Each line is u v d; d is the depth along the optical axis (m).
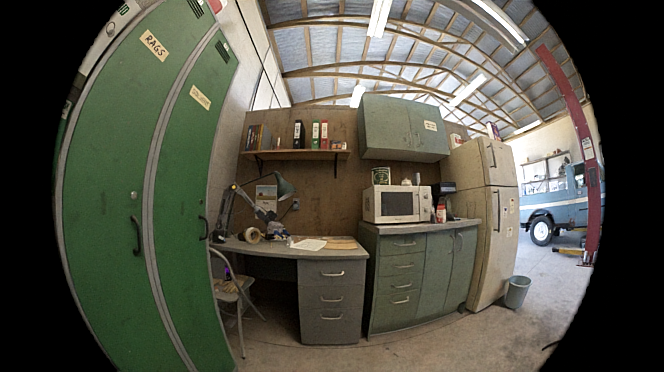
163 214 0.315
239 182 1.497
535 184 2.527
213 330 0.408
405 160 1.526
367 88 4.001
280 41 2.021
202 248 0.490
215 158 1.146
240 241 1.011
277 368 0.527
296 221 1.461
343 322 0.795
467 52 2.077
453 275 0.858
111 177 0.132
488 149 0.863
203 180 0.521
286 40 2.033
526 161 2.775
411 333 0.797
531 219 1.610
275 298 1.358
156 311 0.190
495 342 0.321
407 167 1.535
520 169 3.278
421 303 0.836
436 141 1.259
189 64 0.313
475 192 0.998
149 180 0.264
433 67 2.919
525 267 0.914
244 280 0.917
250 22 1.097
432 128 1.274
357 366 0.572
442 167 1.471
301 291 0.820
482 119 4.024
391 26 1.907
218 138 1.158
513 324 0.340
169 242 0.327
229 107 1.249
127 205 0.184
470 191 1.060
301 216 1.467
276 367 0.534
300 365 0.580
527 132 2.638
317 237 1.335
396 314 0.828
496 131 1.009
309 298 0.815
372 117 1.271
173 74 0.263
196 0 0.156
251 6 0.949
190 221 0.440
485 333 0.460
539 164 2.270
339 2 1.394
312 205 1.480
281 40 2.009
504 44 0.288
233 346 0.620
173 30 0.166
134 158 0.203
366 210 1.204
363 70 3.234
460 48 2.126
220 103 0.567
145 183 0.248
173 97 0.299
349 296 0.819
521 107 2.206
